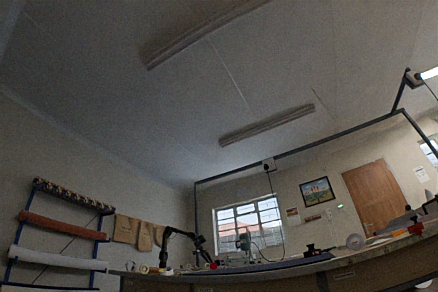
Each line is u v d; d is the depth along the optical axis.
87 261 1.570
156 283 0.747
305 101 2.160
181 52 1.518
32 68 1.361
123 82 1.736
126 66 1.591
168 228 1.619
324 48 1.551
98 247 2.022
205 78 1.815
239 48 1.561
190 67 1.693
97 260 1.705
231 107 2.183
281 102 2.160
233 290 0.585
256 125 2.485
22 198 1.397
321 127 2.625
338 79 1.872
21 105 1.619
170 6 1.199
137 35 1.358
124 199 2.758
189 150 2.868
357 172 2.748
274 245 2.988
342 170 2.912
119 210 2.587
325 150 3.214
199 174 3.580
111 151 2.722
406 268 0.344
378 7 1.132
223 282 0.566
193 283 0.674
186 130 2.468
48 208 1.636
